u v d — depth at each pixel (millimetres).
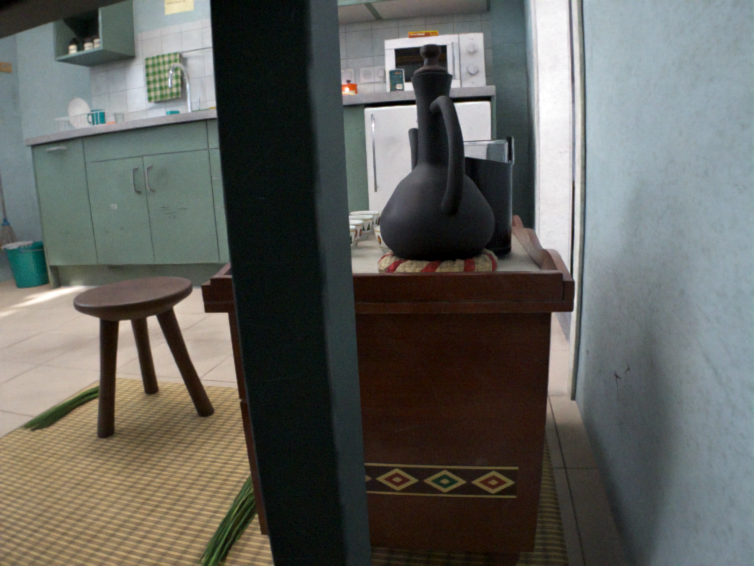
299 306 144
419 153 616
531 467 593
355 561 171
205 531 809
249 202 140
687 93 499
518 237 926
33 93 3223
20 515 818
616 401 827
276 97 132
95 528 802
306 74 129
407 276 542
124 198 2589
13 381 1467
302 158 134
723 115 417
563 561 705
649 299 662
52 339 1894
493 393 579
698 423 478
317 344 146
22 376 1510
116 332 1133
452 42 2178
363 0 2352
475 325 563
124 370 1560
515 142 2678
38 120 3262
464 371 578
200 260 2575
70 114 2783
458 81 2255
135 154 2517
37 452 1045
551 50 1955
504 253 755
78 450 1062
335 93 149
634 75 692
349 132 2271
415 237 583
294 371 150
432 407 594
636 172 714
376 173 2249
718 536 402
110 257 2693
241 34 130
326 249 141
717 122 431
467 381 580
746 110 372
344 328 159
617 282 840
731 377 410
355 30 2700
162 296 1101
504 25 2545
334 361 149
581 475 923
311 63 129
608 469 854
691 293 512
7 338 1917
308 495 160
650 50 609
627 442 744
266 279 145
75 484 931
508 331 559
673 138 553
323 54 137
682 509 498
